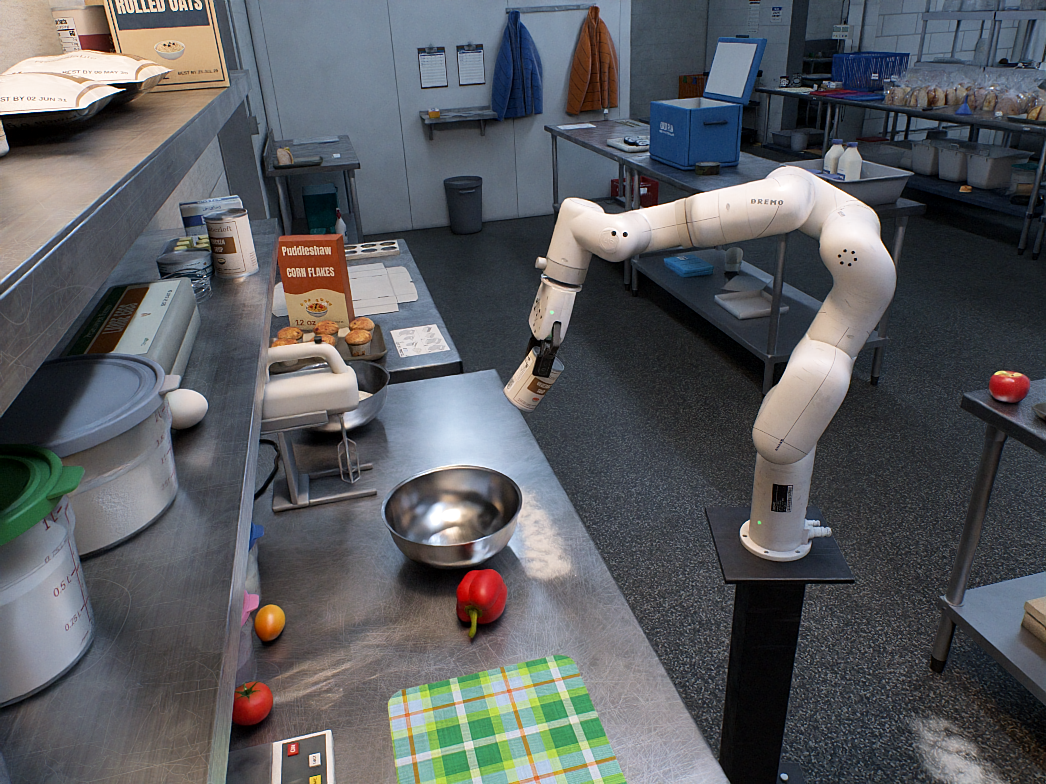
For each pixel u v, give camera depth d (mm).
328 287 2320
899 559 2636
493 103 6688
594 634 1152
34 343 288
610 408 3736
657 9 11026
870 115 8371
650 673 1079
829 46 11853
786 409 1184
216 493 698
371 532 1410
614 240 1231
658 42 11223
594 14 6632
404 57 6460
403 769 957
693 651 2310
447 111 6719
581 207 1266
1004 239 5885
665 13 11076
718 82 4494
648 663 1096
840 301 1157
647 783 927
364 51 6368
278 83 6313
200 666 509
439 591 1256
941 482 3034
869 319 1155
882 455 3233
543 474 1556
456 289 5480
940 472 3097
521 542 1361
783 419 1193
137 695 489
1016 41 8395
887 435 3376
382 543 1378
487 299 5254
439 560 1233
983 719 2044
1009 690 2123
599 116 7064
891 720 2056
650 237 1315
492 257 6154
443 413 1818
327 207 6191
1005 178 6073
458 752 976
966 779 1890
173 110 821
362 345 2144
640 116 11617
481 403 1854
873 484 3046
